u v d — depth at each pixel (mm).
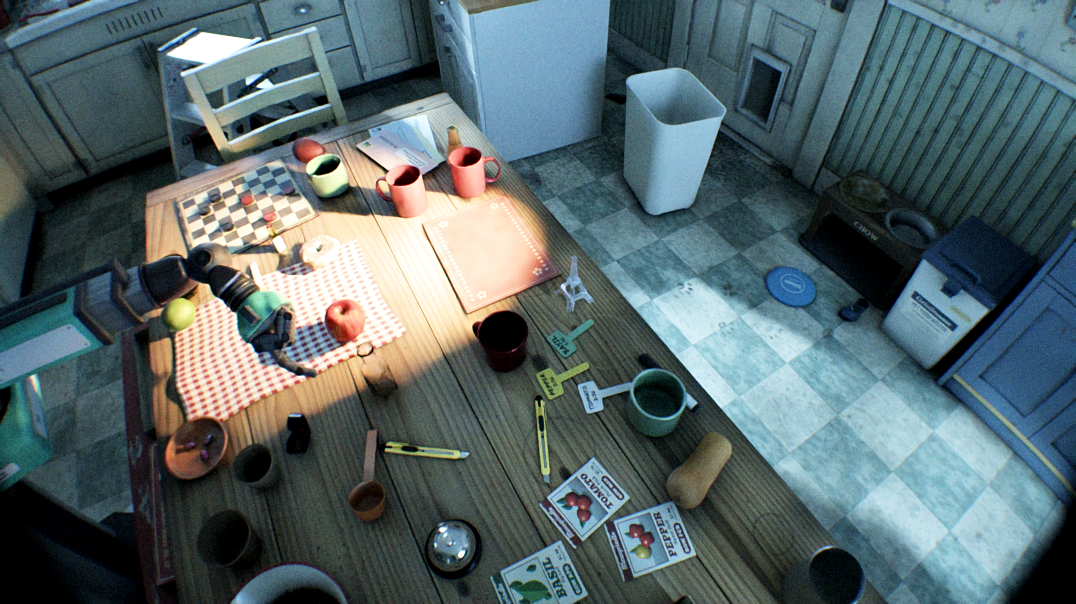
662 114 2337
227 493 796
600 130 2685
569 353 967
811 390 1685
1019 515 1329
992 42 1465
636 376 848
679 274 2051
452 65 2570
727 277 2033
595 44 2330
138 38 2211
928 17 1618
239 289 835
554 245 1163
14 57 1958
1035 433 1374
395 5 2774
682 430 861
